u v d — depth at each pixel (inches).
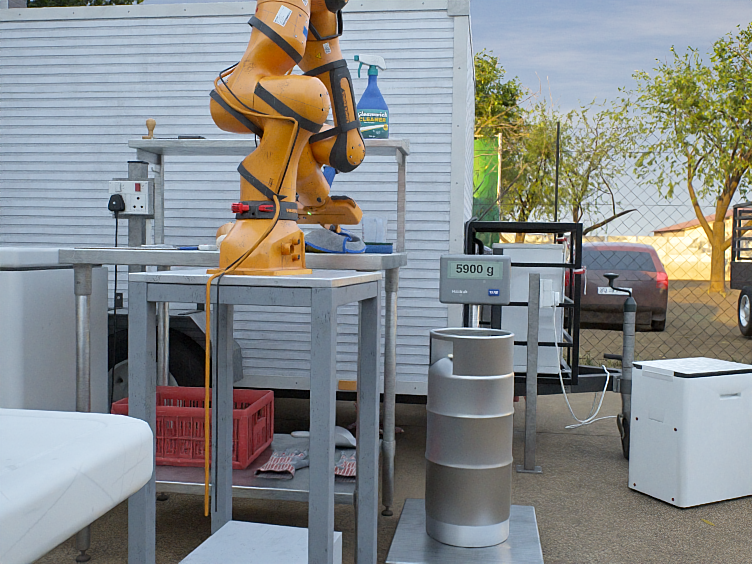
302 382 114.91
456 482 78.57
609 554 85.51
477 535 78.65
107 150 117.83
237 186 115.13
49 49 118.47
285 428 141.84
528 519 87.30
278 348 115.37
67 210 119.23
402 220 95.37
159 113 116.36
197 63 115.22
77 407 80.04
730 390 103.22
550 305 114.80
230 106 57.96
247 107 57.36
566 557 84.46
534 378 116.22
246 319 115.88
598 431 143.80
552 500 103.66
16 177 120.21
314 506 51.82
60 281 89.58
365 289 60.34
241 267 54.76
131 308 54.29
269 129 56.89
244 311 115.92
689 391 99.70
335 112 69.93
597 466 120.37
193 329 117.24
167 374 100.21
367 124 91.38
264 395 94.09
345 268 74.18
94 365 97.84
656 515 98.48
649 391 105.16
